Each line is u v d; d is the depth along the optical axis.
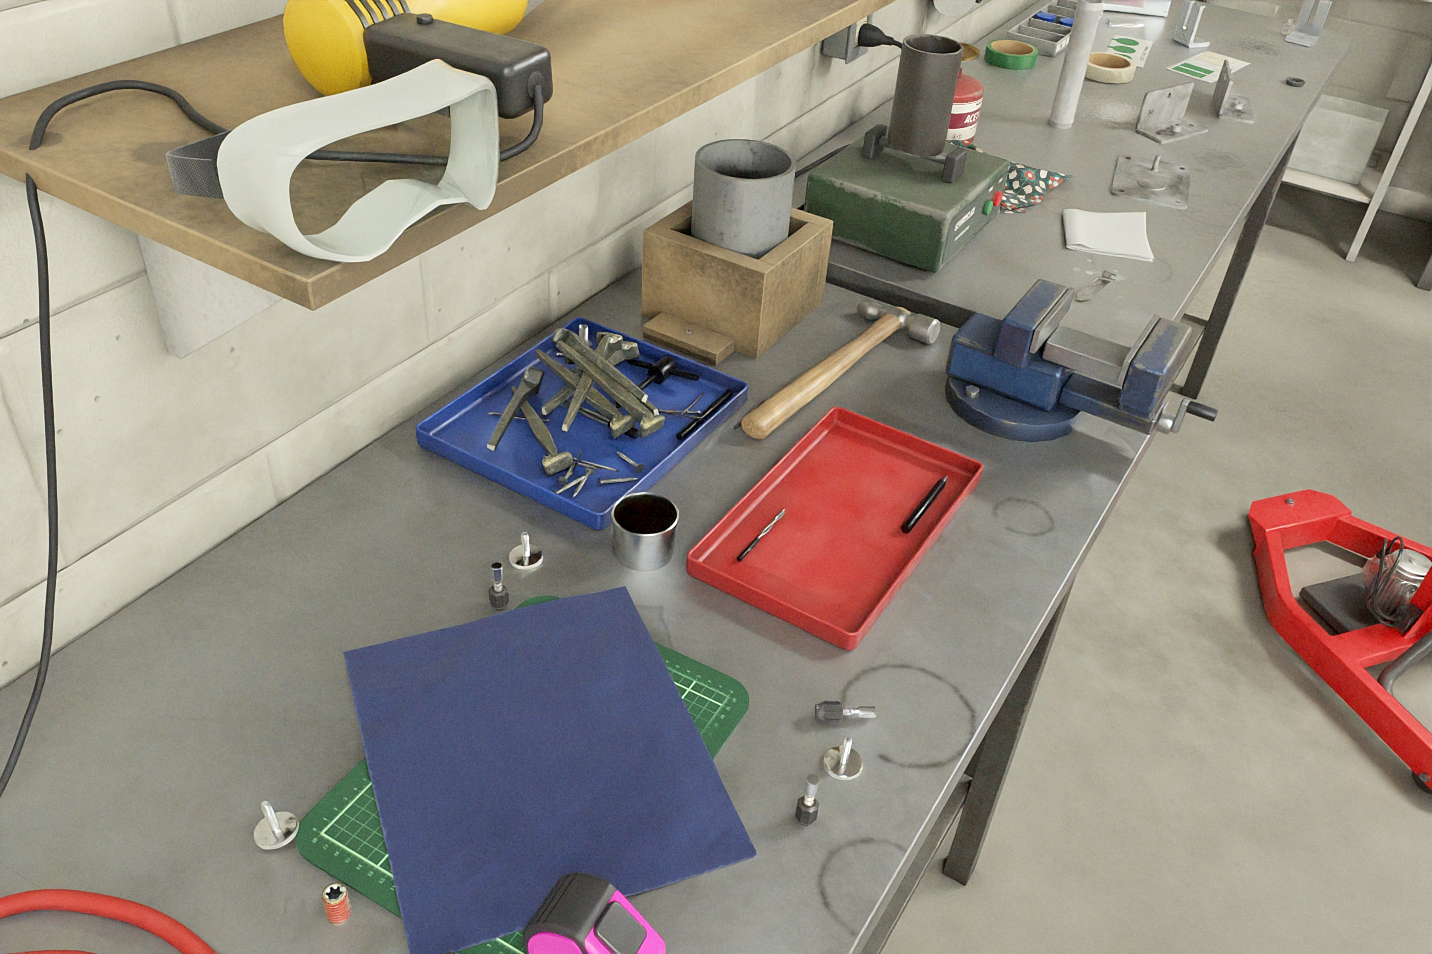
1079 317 1.454
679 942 0.775
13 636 0.901
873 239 1.523
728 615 1.013
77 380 0.864
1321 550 2.541
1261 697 2.195
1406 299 3.470
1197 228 1.674
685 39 0.908
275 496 1.091
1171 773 2.043
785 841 0.840
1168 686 2.202
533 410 1.198
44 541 0.893
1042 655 1.517
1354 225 3.852
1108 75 2.114
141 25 0.805
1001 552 1.100
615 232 1.425
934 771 0.897
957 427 1.254
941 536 1.113
